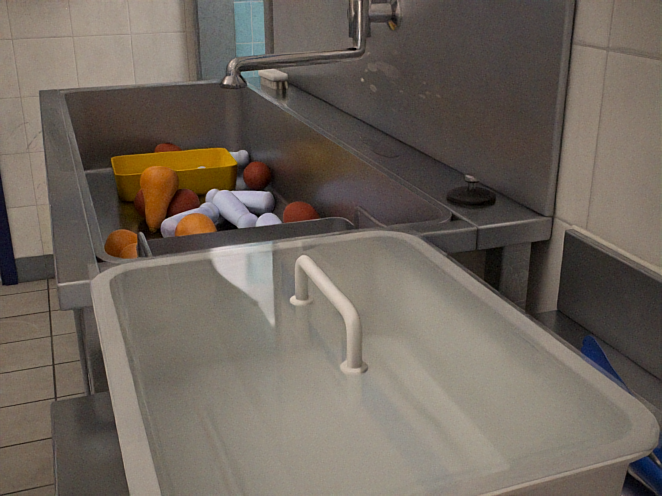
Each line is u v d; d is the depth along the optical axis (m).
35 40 2.702
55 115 1.477
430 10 1.119
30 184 2.861
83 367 0.834
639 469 0.618
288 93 1.684
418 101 1.193
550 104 0.881
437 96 1.133
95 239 0.858
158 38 2.843
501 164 0.995
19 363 2.401
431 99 1.152
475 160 1.055
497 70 0.975
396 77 1.256
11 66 2.704
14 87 2.730
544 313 0.908
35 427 2.082
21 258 2.942
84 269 0.777
